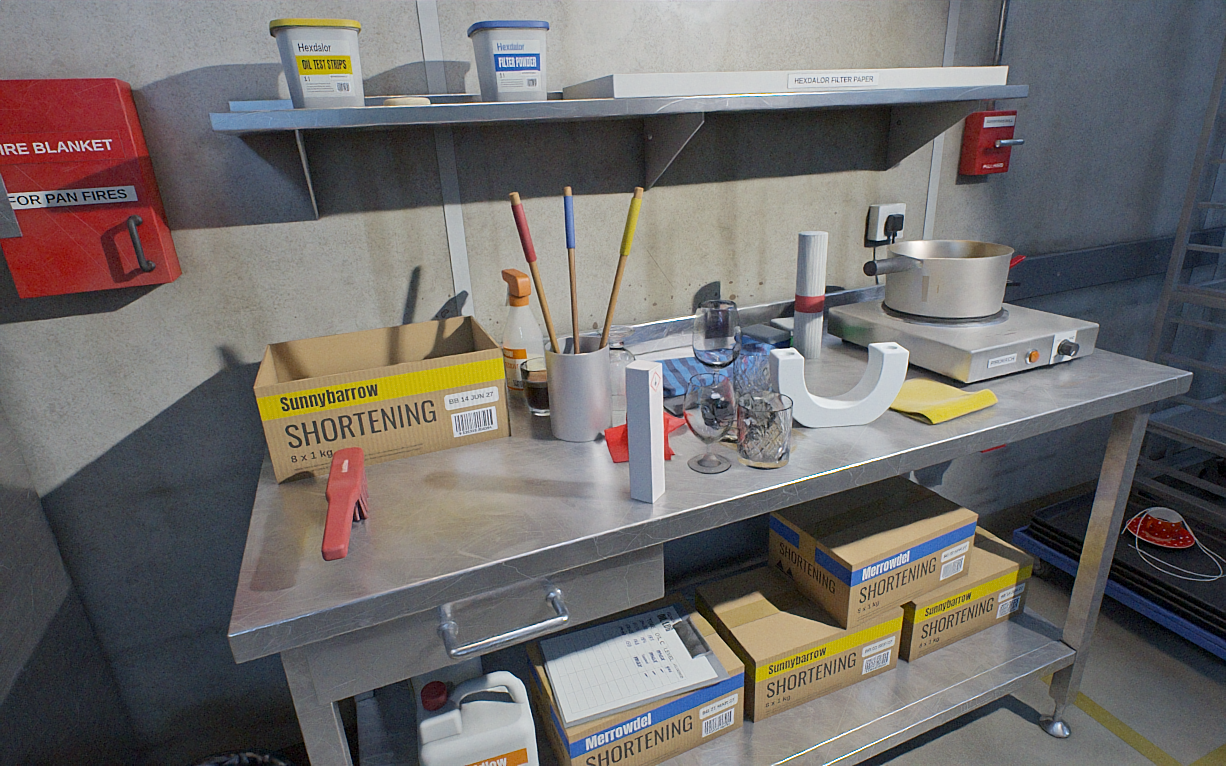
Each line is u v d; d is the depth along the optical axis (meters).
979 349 1.172
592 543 0.818
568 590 0.867
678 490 0.909
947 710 1.320
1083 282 1.981
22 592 1.017
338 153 1.158
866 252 1.667
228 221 1.127
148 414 1.171
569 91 1.214
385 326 1.278
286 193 1.147
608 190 1.363
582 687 1.215
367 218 1.208
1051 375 1.236
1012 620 1.544
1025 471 2.203
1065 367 1.272
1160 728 1.538
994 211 1.790
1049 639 1.483
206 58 1.048
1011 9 1.607
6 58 0.961
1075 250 1.936
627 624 1.366
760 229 1.529
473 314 1.334
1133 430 1.261
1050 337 1.231
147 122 1.045
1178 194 2.062
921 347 1.264
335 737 0.805
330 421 0.985
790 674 1.306
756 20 1.372
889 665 1.416
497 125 1.243
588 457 1.017
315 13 1.084
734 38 1.366
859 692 1.371
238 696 1.397
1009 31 1.625
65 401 1.118
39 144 0.939
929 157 1.650
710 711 1.253
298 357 1.169
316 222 1.178
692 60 1.346
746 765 1.227
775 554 1.497
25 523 1.061
